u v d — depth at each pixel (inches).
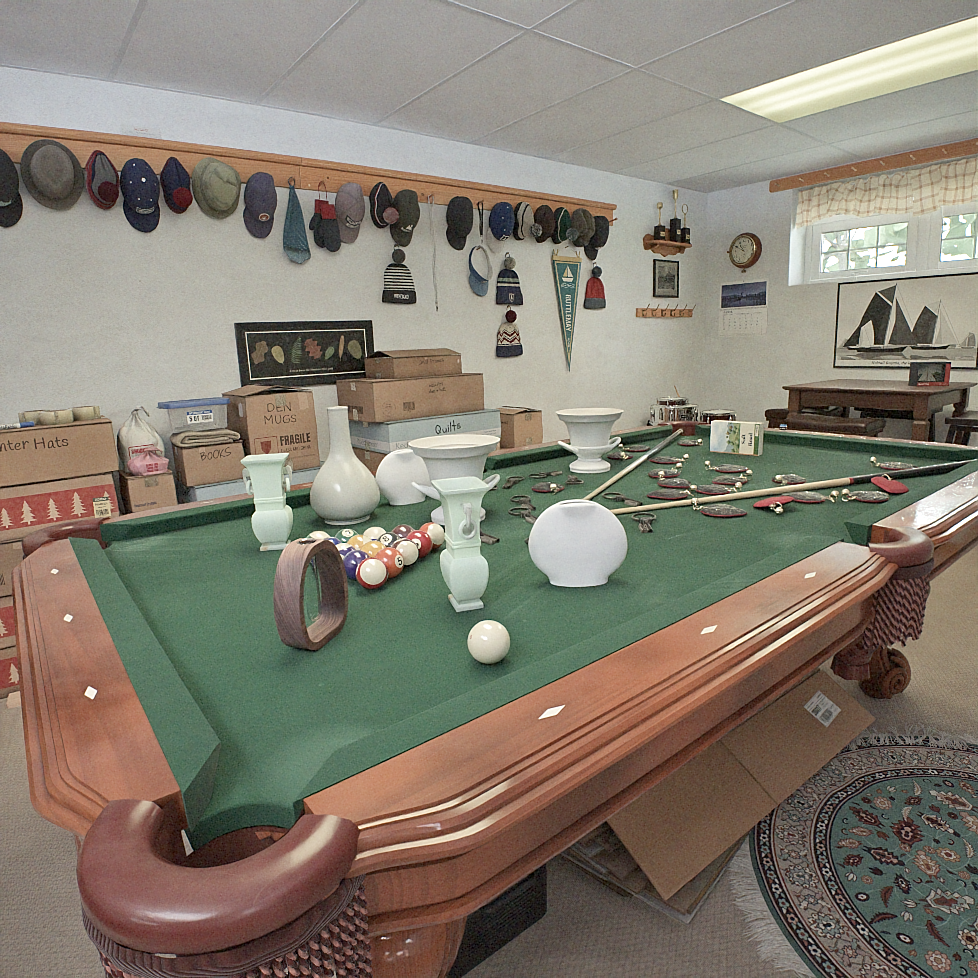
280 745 26.49
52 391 99.45
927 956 44.98
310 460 113.26
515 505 65.31
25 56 86.45
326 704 29.56
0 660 87.11
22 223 93.46
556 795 21.91
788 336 184.43
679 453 91.15
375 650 34.83
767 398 192.92
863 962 45.01
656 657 29.44
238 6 78.68
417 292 138.22
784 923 48.76
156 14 78.89
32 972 46.57
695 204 193.41
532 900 49.83
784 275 182.15
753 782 58.26
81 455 89.16
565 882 54.63
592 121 128.90
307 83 104.04
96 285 101.01
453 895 21.36
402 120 124.10
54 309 97.90
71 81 94.19
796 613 33.92
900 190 159.91
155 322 107.35
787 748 62.51
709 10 84.58
